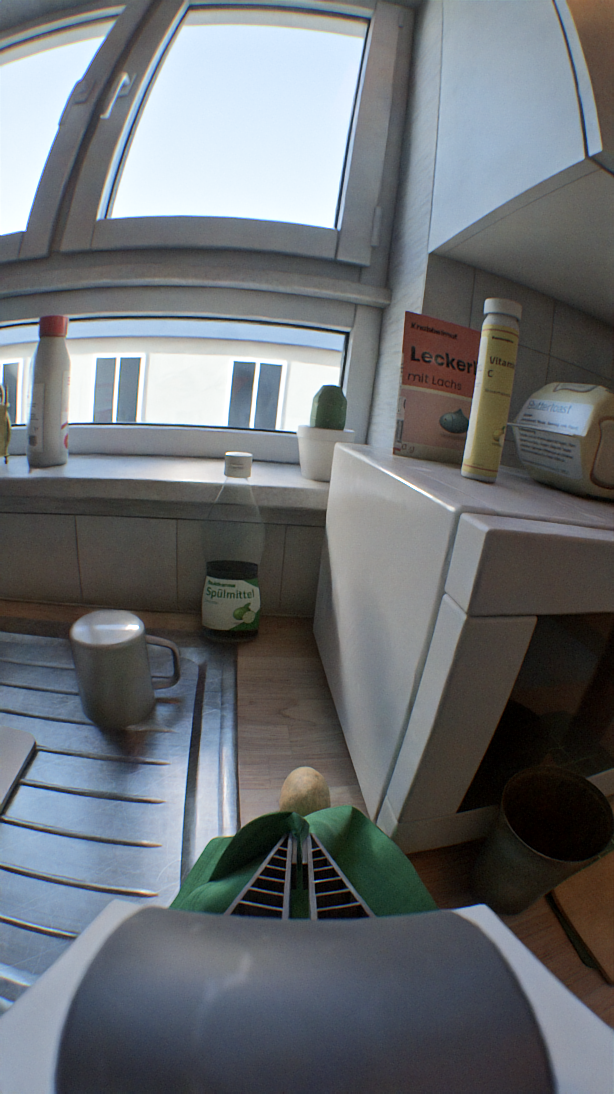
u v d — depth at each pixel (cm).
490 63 22.8
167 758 34.3
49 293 53.2
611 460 32.2
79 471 50.6
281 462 72.9
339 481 45.4
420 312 50.8
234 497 52.1
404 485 27.1
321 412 56.7
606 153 16.0
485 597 18.5
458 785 23.6
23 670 40.6
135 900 20.5
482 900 22.2
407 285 55.2
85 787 28.8
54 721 34.9
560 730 24.0
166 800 29.8
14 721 33.0
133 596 57.4
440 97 36.6
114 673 34.5
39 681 39.7
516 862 19.3
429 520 23.2
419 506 24.6
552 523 20.7
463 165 35.1
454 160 36.9
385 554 30.1
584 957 16.5
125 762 32.6
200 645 51.9
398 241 58.4
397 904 19.9
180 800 30.2
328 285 59.8
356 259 59.8
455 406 40.4
